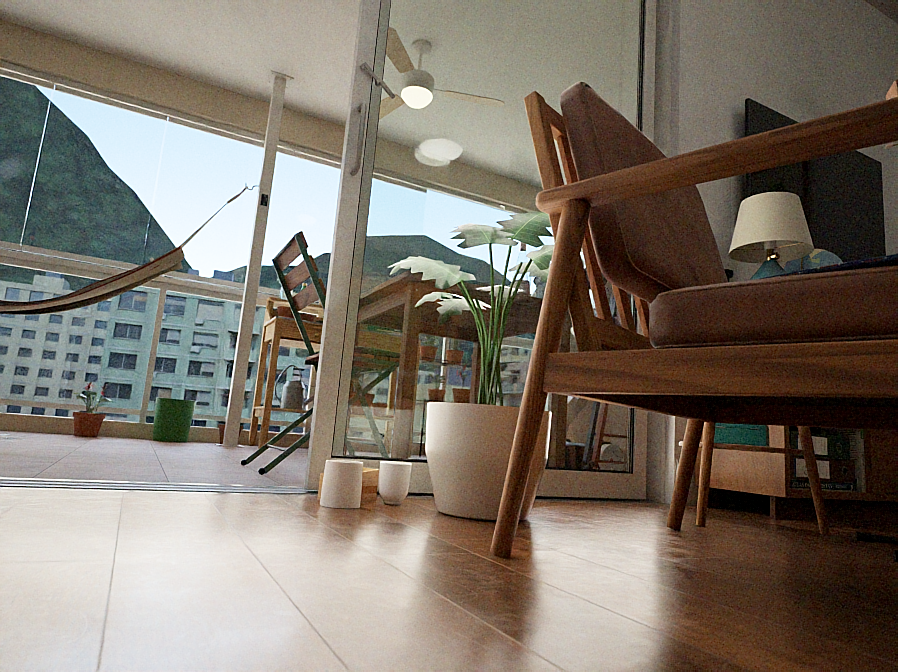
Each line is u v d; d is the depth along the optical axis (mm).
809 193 2552
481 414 1296
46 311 3484
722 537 1338
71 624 495
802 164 2553
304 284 4419
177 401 3789
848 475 2000
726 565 998
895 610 773
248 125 4474
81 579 626
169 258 3707
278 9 3523
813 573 987
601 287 1023
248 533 949
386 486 1450
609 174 882
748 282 814
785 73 2699
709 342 823
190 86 4311
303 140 4660
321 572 736
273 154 4119
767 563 1048
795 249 2186
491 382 1433
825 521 1551
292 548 862
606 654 524
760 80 2604
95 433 3621
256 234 4004
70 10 3677
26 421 3638
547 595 710
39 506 1046
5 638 455
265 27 3693
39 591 575
